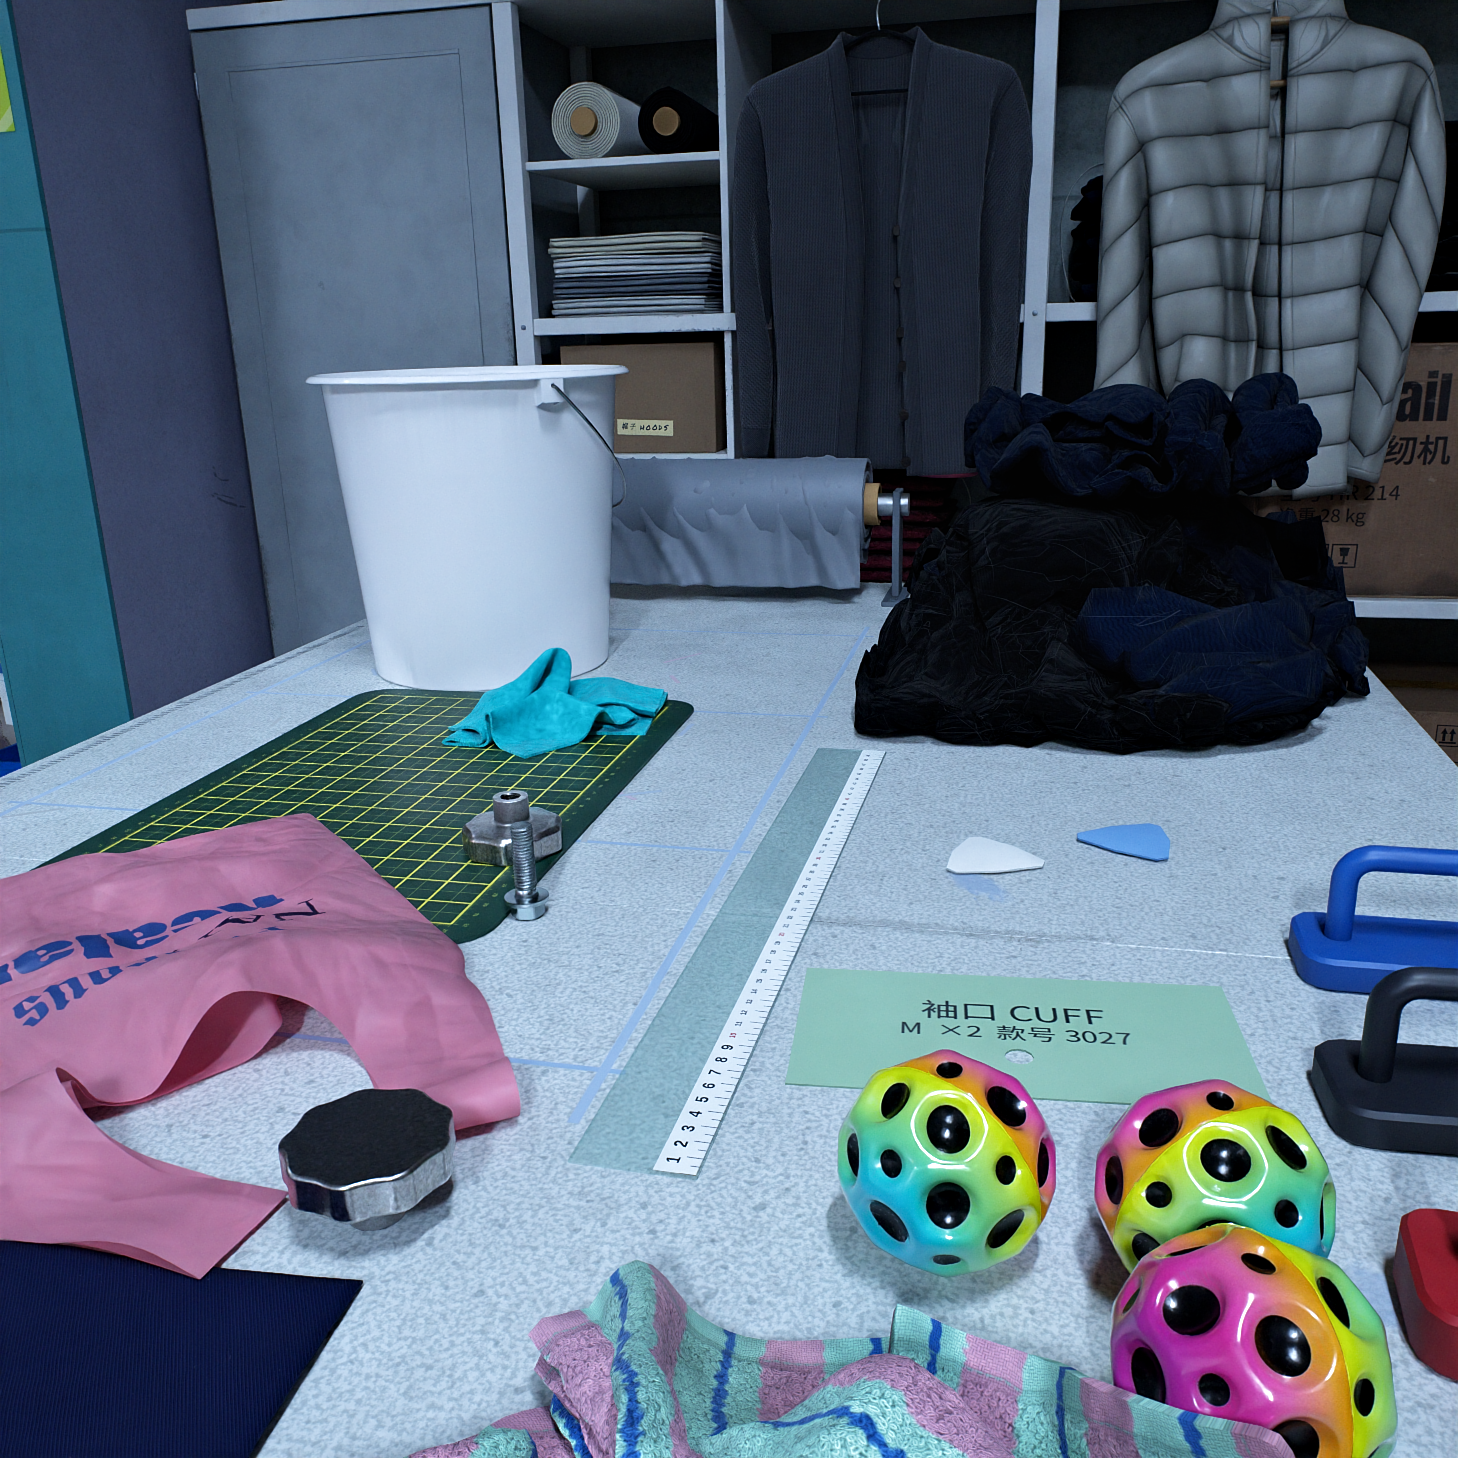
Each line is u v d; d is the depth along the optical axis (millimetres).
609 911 690
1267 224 2019
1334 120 1939
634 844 778
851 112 2102
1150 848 740
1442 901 675
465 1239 442
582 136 2331
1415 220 1944
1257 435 952
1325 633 1030
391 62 2333
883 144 2143
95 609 2350
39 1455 356
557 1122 507
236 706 1096
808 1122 502
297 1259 435
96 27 2242
